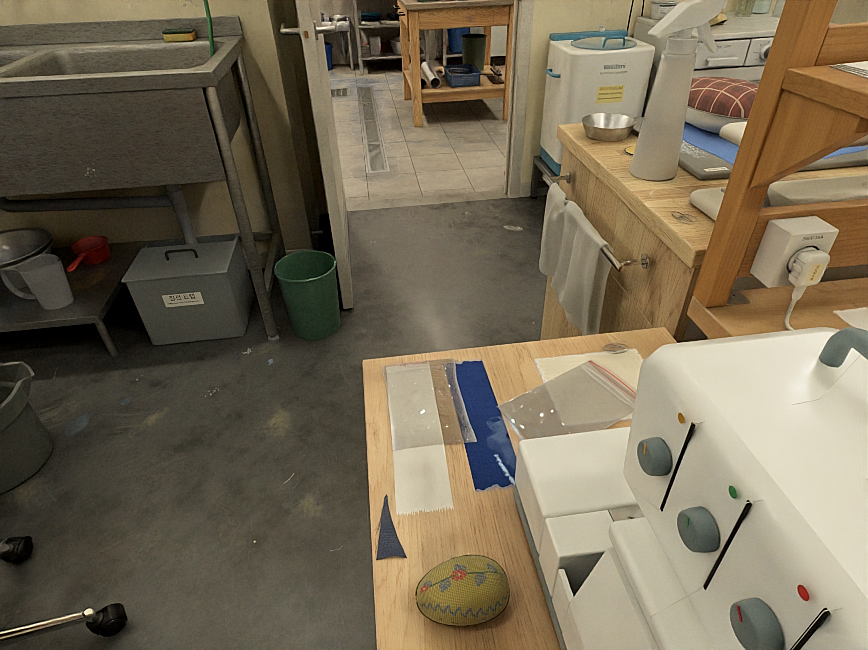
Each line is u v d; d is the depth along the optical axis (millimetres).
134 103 1464
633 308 962
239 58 1901
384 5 5699
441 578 457
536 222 2736
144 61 1822
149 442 1629
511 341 1969
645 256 871
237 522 1401
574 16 2500
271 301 2225
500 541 533
